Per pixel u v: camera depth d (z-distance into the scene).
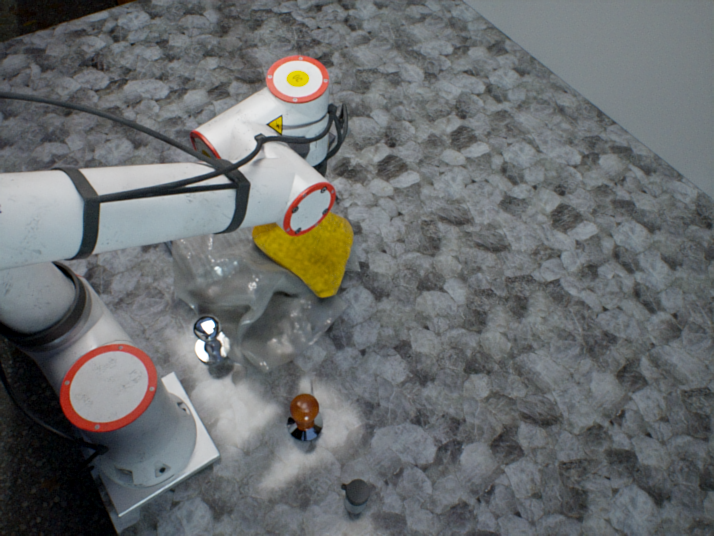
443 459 0.953
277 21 1.559
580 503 0.927
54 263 0.788
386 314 1.094
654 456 0.974
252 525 0.885
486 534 0.895
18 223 0.457
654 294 1.148
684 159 1.305
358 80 1.447
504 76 1.483
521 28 1.522
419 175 1.286
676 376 1.055
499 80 1.474
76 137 1.296
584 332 1.094
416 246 1.182
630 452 0.975
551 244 1.202
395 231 1.200
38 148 1.273
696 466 0.968
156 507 0.892
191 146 1.299
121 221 0.525
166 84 1.404
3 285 0.654
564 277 1.159
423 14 1.609
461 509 0.913
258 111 0.749
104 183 0.519
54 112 1.334
